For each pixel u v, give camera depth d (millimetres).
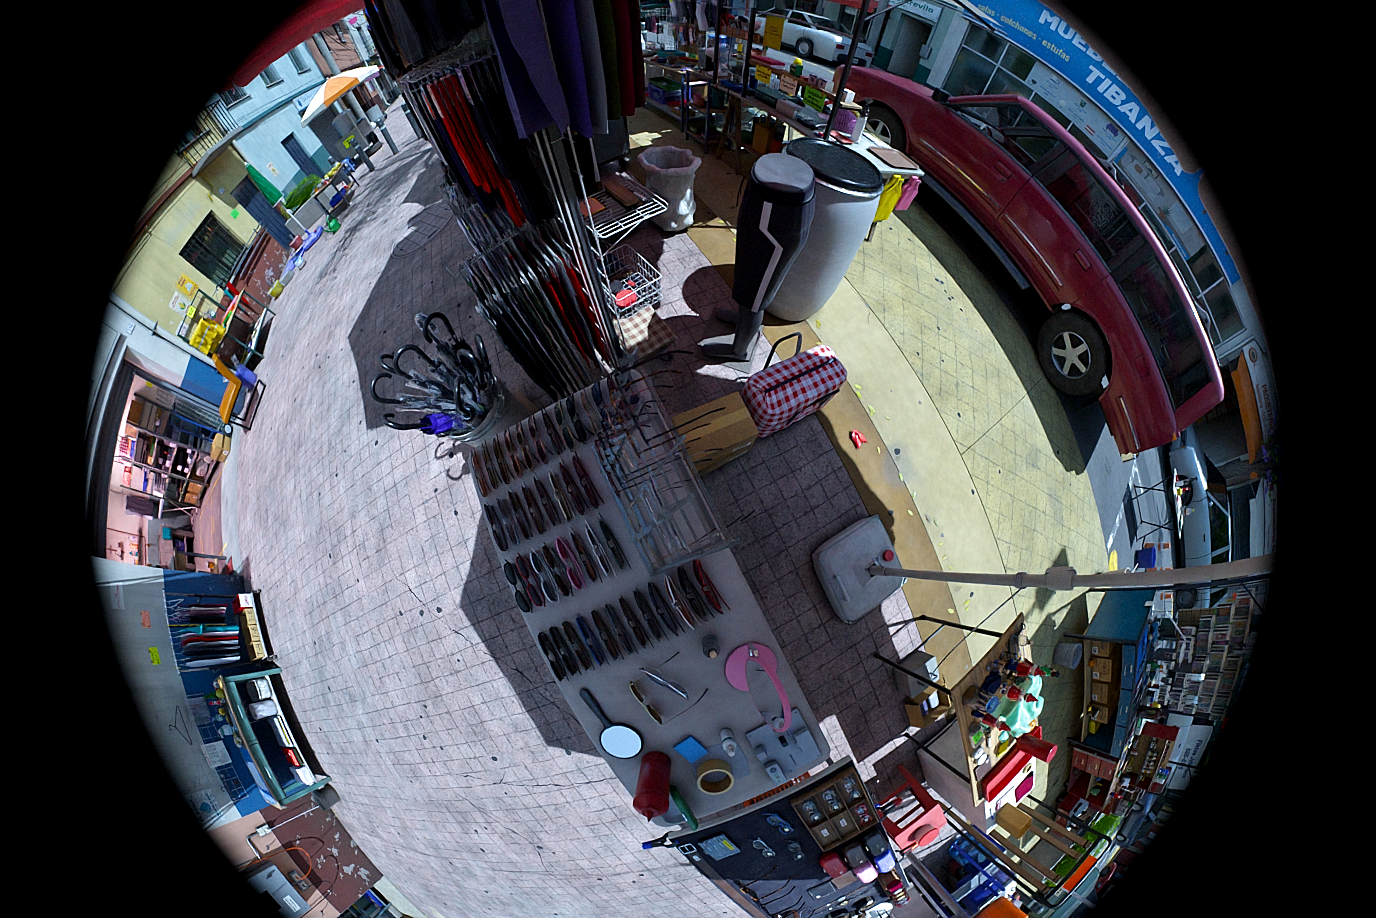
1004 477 1616
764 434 1566
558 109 368
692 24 1393
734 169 2188
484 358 854
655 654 744
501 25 160
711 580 784
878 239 2024
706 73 1506
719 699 718
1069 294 1225
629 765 670
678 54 1785
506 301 855
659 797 499
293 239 2271
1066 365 1550
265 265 1892
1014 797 562
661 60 1747
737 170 2123
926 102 1247
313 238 2308
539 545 798
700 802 641
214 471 1580
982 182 1394
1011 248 1554
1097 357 1197
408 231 2133
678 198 1668
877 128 1911
